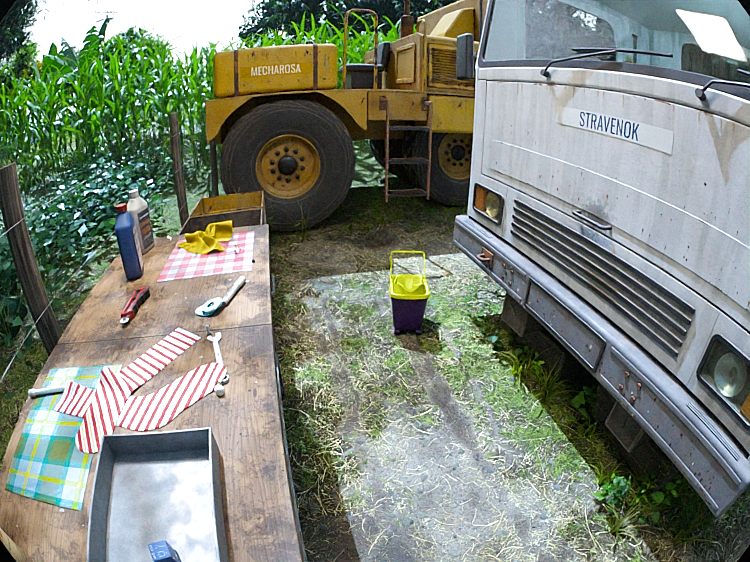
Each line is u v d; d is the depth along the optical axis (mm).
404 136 4342
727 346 728
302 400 1805
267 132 3273
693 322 876
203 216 2457
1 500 289
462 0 3766
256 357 763
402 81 3858
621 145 1090
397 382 1938
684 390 908
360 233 3834
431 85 3541
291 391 1858
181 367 716
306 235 3692
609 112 1105
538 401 1774
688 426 816
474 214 2250
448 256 3358
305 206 3679
